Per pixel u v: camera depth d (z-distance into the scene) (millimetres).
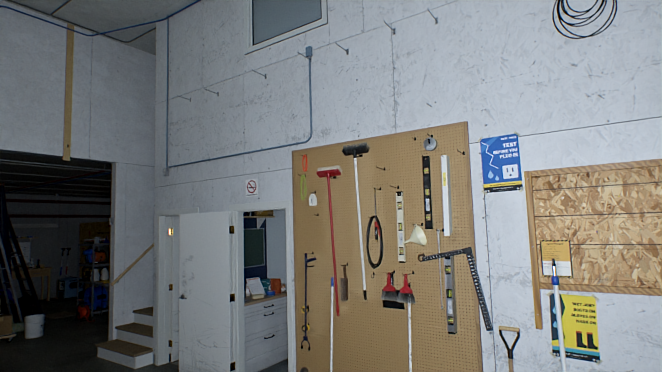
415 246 3378
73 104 5839
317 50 4140
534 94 2948
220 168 4900
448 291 3165
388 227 3532
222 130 4920
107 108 6242
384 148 3600
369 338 3575
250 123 4645
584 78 2774
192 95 5306
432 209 3312
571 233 2751
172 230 5656
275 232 5838
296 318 4050
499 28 3117
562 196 2794
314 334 3920
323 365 3839
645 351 2502
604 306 2634
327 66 4054
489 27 3161
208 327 4669
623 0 2672
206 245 4769
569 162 2795
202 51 5238
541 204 2866
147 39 6412
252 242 5670
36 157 5860
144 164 6677
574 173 2762
